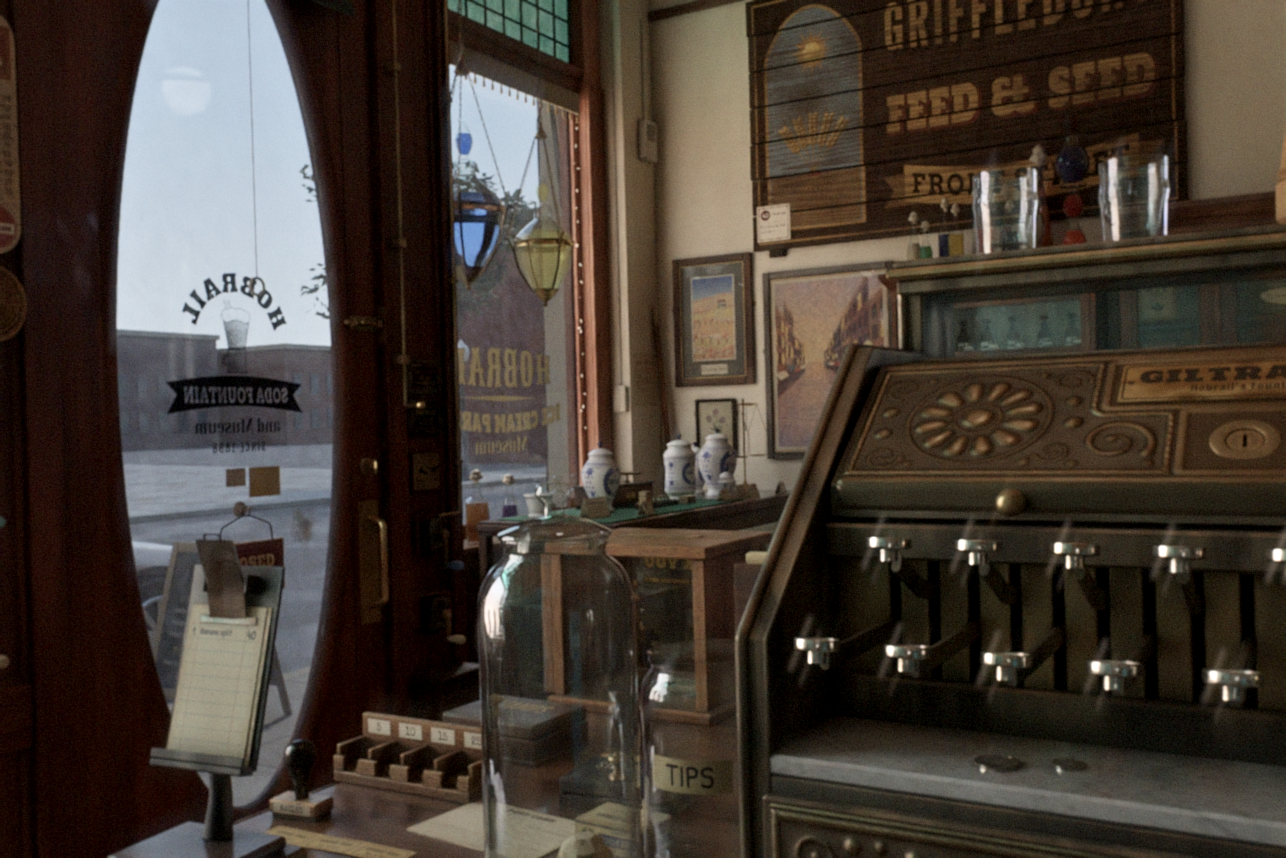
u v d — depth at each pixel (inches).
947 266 36.17
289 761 40.09
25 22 93.16
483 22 215.11
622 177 223.97
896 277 36.98
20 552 92.80
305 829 39.19
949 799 24.22
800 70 215.74
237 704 33.95
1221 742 25.09
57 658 94.24
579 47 221.39
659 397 233.79
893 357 34.45
